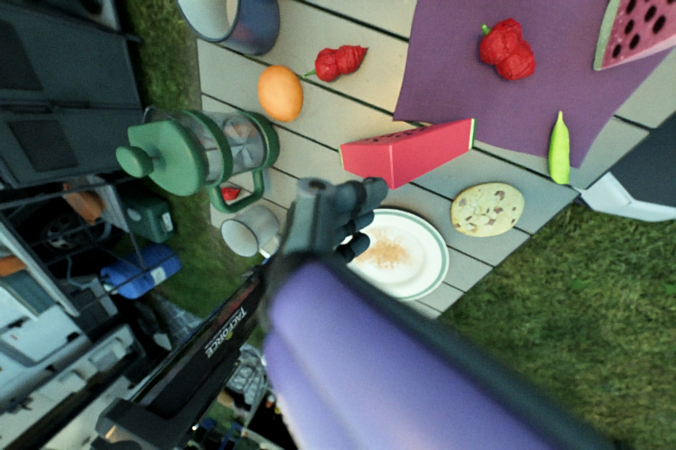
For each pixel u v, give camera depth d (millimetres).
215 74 323
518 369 1367
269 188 403
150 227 1553
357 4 233
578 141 233
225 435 5546
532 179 265
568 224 859
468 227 310
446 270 351
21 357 1671
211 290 2105
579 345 1133
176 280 2302
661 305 905
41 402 1828
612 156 231
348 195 72
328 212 57
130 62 998
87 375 2131
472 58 226
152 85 1139
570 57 204
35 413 1835
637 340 1008
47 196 940
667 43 149
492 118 246
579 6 188
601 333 1041
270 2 239
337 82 277
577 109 221
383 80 261
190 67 1020
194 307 2521
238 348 201
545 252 920
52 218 1510
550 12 194
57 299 1176
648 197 559
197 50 314
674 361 1014
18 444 1962
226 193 412
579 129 228
